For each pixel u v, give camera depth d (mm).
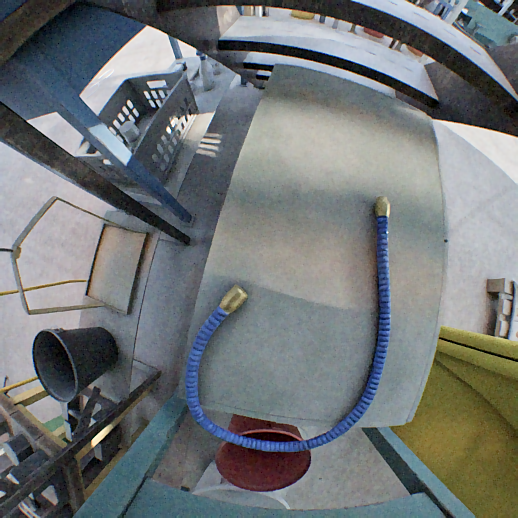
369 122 281
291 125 277
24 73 94
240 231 252
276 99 286
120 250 585
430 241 251
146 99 664
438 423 372
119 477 109
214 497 461
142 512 84
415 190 263
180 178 693
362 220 255
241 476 354
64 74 149
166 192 599
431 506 87
